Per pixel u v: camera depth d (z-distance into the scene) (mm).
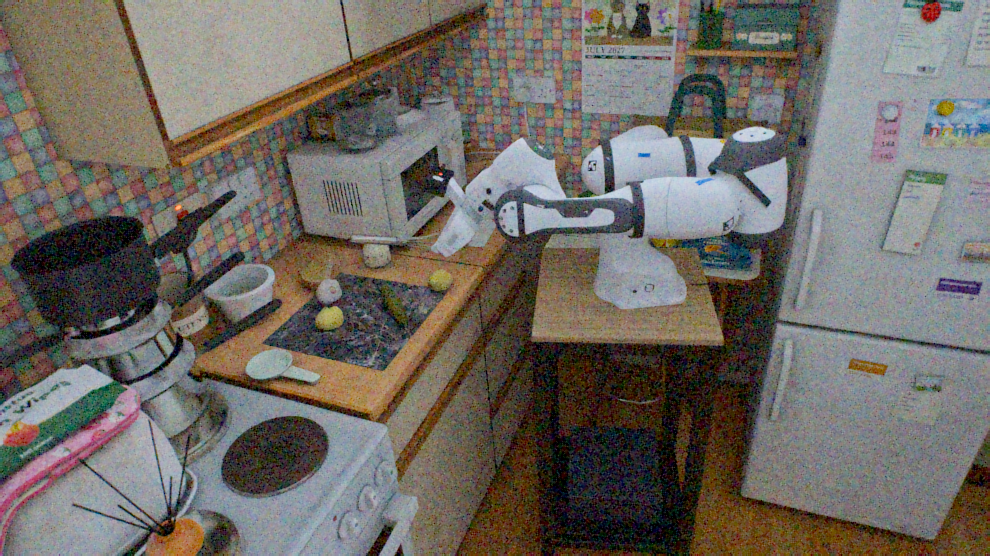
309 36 1299
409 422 1388
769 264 2188
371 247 1629
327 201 1723
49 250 1061
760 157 1036
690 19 1883
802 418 1733
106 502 884
